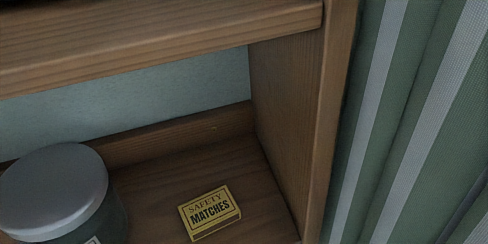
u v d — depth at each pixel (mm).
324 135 283
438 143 212
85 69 192
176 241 412
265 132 448
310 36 240
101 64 192
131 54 194
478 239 201
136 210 438
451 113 196
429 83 207
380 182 298
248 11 205
